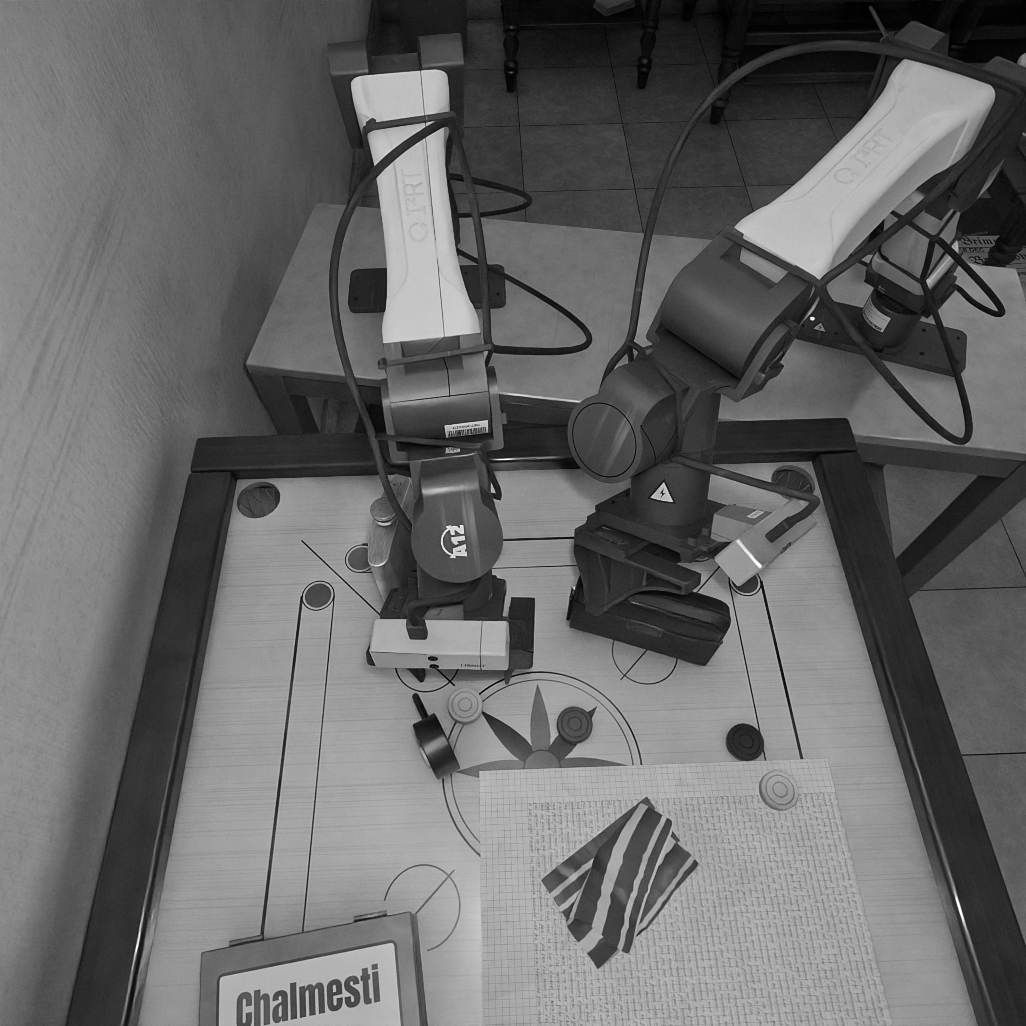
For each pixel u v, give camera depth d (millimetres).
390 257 491
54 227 598
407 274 488
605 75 2296
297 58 1393
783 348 470
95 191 662
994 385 863
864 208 457
